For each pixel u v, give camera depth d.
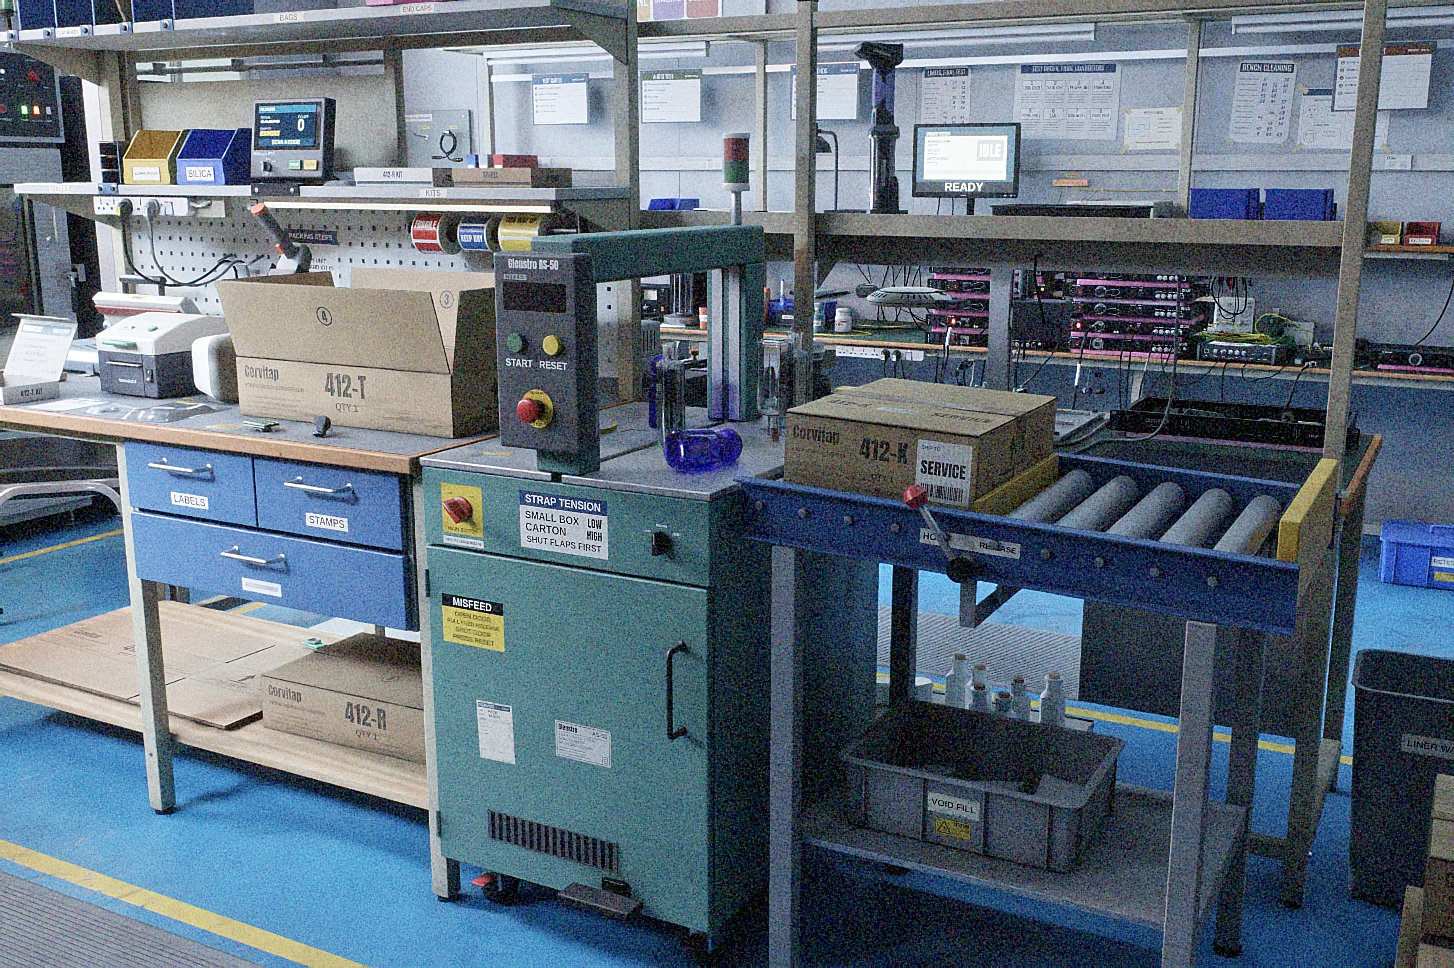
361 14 2.797
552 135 6.731
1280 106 5.196
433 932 2.500
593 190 2.768
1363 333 5.208
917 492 1.984
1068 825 2.108
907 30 5.474
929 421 2.105
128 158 3.214
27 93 4.931
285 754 2.842
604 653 2.263
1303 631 2.616
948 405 2.235
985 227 2.633
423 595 2.479
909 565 2.039
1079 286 4.911
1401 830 2.549
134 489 2.763
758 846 2.395
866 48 2.766
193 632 3.543
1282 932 2.505
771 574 2.330
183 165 3.117
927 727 2.491
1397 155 5.026
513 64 6.760
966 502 2.045
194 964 2.392
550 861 2.402
